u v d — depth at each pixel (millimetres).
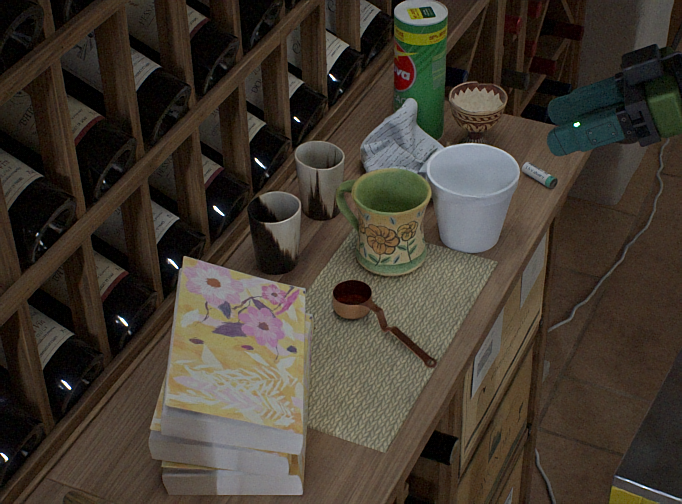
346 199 1650
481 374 1623
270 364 1275
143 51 1425
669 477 1284
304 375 1335
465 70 2120
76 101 1288
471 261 1545
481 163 1577
